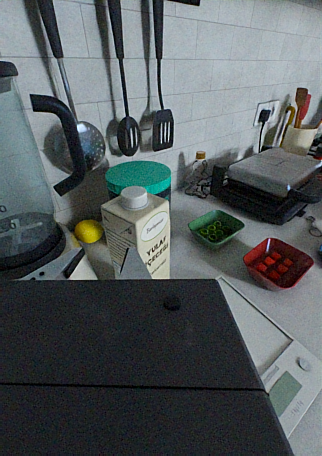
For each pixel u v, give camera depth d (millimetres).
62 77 362
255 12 599
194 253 499
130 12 411
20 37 334
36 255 275
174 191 749
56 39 332
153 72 497
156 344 55
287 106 960
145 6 422
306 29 782
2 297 71
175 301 67
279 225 583
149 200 274
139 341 56
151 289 75
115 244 287
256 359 303
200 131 690
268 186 557
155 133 527
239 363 50
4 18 315
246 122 826
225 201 684
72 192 514
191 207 662
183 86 567
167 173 412
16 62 345
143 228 248
